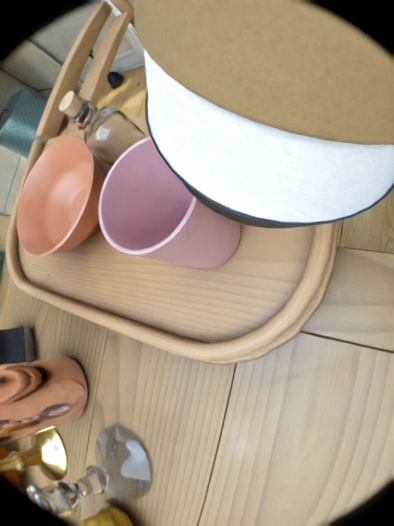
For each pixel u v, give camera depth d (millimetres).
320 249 151
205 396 212
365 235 816
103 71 355
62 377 250
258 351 172
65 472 270
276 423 183
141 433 234
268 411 188
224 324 186
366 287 172
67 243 215
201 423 210
